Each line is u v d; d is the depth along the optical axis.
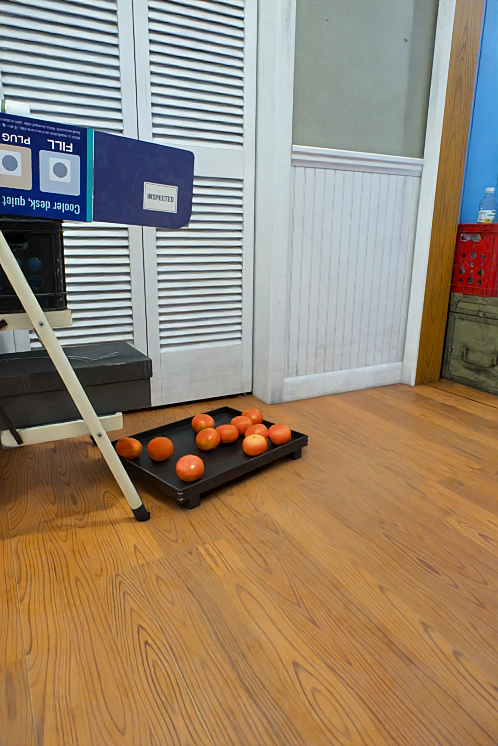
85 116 1.433
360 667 0.721
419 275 1.955
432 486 1.242
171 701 0.665
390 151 1.812
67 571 0.915
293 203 1.671
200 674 0.706
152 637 0.769
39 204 0.880
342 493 1.203
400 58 1.736
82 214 0.914
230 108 1.617
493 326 1.934
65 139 0.873
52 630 0.780
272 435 1.355
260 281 1.762
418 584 0.894
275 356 1.776
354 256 1.844
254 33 1.583
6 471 1.289
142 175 0.953
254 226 1.755
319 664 0.725
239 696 0.673
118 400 1.065
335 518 1.097
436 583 0.897
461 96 1.809
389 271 1.942
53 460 1.354
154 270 1.617
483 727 0.636
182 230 1.643
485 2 1.912
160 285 1.646
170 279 1.656
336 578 0.906
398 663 0.729
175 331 1.713
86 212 0.916
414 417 1.708
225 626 0.793
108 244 1.535
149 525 1.061
